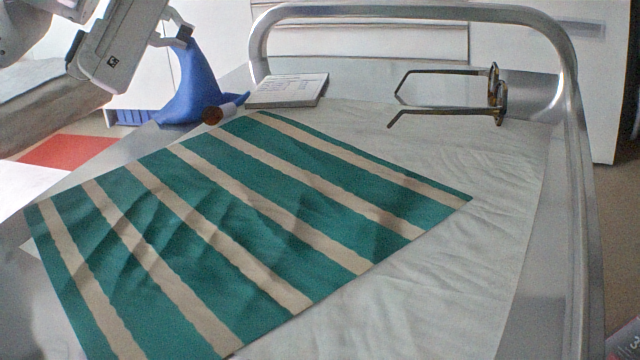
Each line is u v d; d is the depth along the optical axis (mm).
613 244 1407
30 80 1095
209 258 343
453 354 251
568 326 255
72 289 321
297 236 360
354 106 576
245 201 409
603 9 1563
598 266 295
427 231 352
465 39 1813
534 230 339
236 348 268
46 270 341
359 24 1919
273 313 292
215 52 2216
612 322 1128
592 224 335
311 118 555
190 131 557
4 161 760
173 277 328
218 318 290
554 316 264
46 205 434
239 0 2053
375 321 280
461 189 397
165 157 499
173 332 281
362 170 438
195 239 366
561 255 311
